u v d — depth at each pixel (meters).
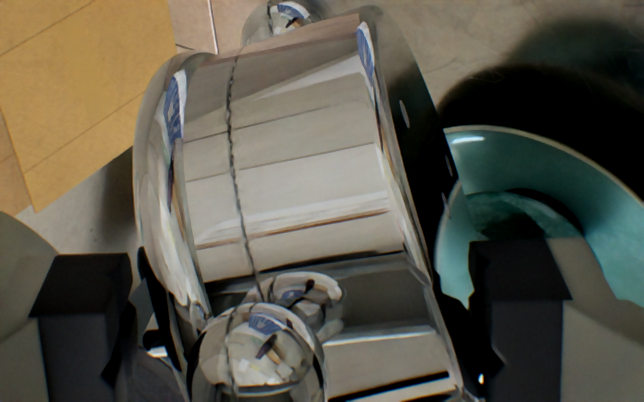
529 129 0.383
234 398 0.110
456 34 0.376
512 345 0.123
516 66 0.370
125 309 0.141
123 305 0.135
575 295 0.121
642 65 0.341
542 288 0.123
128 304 0.142
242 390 0.110
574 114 0.368
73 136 1.828
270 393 0.110
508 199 0.365
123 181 2.085
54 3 1.684
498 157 0.388
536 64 0.364
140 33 1.861
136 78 1.896
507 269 0.127
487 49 0.372
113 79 1.851
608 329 0.114
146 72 1.910
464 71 0.384
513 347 0.123
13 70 1.671
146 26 1.866
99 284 0.129
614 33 0.340
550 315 0.121
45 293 0.128
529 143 0.371
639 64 0.342
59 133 1.799
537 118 0.378
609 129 0.363
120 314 0.135
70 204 1.954
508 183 0.395
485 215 0.357
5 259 0.648
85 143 1.857
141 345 1.799
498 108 0.386
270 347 0.112
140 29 1.857
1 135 1.712
